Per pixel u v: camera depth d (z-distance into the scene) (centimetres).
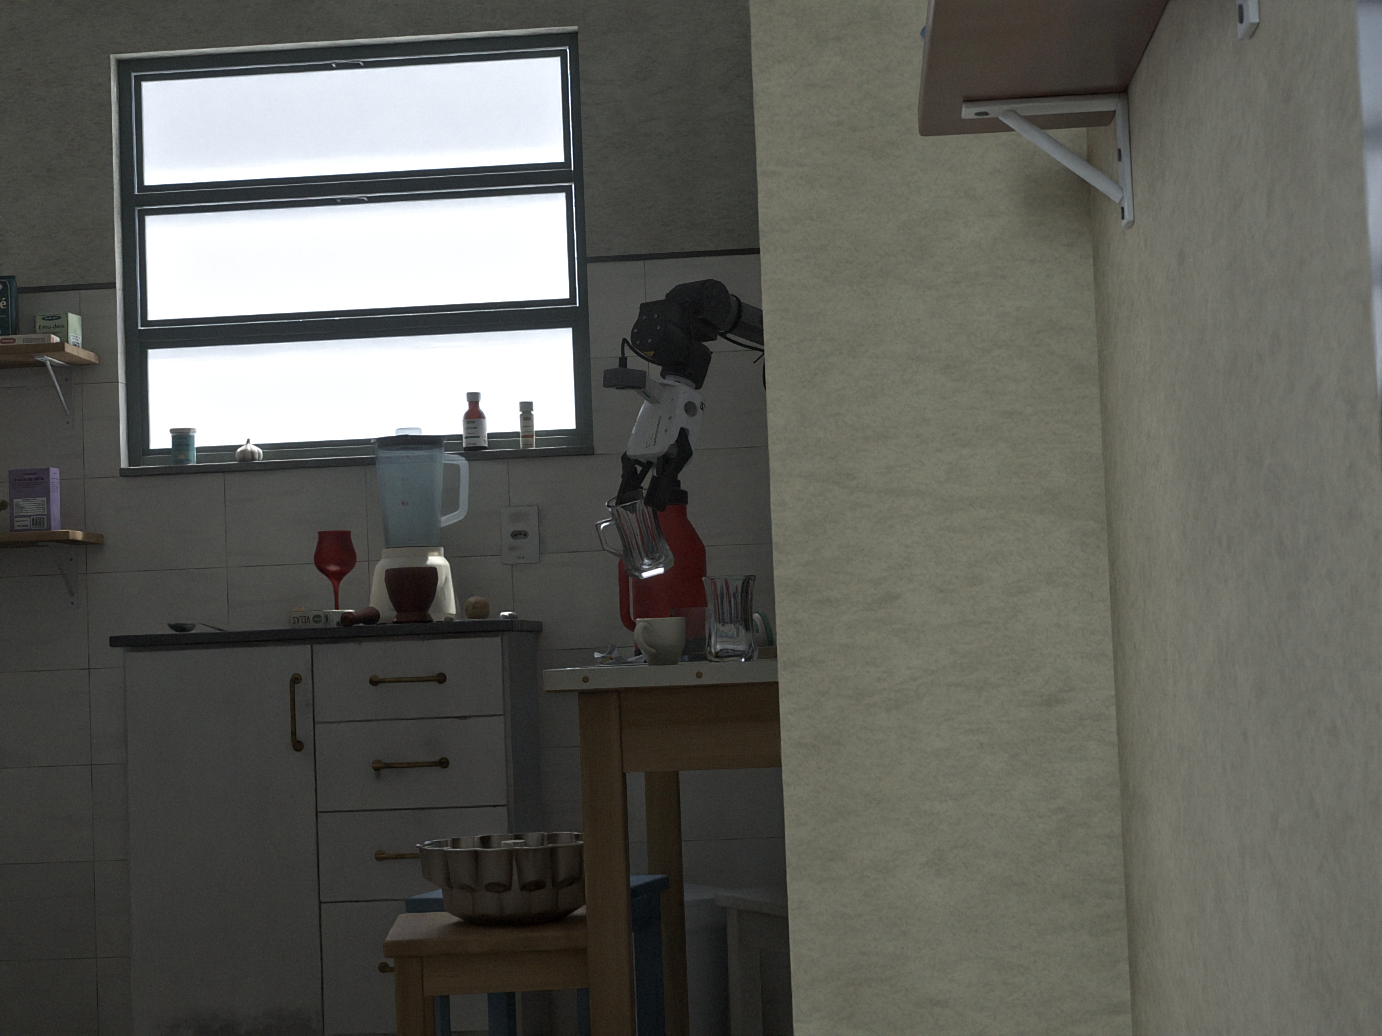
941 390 139.9
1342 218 68.6
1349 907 72.1
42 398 489.1
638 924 341.6
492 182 489.3
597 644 477.1
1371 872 68.7
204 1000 439.5
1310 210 73.3
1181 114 100.3
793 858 139.0
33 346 468.0
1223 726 96.2
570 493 479.3
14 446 488.9
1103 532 138.6
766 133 141.5
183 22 491.2
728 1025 470.8
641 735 278.3
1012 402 139.5
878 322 140.4
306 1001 438.0
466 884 288.7
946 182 140.5
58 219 490.9
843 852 138.8
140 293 494.6
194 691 442.9
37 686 485.7
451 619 447.4
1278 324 79.7
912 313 140.3
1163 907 119.2
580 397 486.1
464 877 288.6
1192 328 99.9
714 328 309.6
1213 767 99.6
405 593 442.3
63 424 487.8
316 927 438.6
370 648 440.7
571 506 479.1
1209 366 95.6
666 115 482.1
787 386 140.6
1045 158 140.1
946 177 140.5
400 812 438.6
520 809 446.7
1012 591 138.9
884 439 140.0
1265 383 82.8
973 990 137.7
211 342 492.9
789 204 141.2
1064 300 139.6
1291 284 77.0
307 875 439.3
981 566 139.1
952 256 140.3
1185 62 98.5
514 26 485.6
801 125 141.4
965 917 138.0
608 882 277.1
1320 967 77.3
